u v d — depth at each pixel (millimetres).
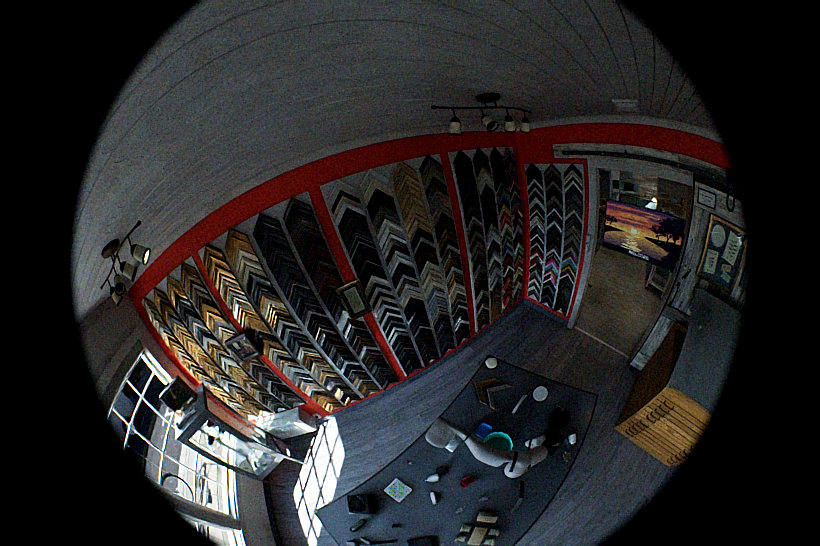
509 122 850
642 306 1582
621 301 1938
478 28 216
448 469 727
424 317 1953
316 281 1371
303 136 764
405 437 1585
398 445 1505
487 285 2253
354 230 1391
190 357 904
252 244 1086
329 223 1319
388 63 381
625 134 667
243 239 1027
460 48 324
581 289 1792
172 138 159
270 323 1277
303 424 1515
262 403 1388
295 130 650
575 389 863
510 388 1123
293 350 1427
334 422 1854
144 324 554
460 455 798
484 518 311
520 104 904
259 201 1038
